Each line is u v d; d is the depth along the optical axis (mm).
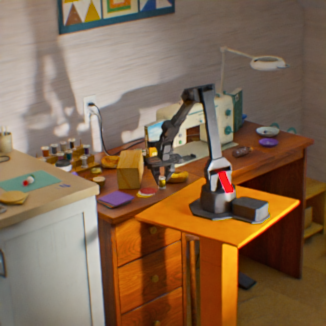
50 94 3322
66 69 3347
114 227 2950
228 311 2962
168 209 2855
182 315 3349
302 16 4361
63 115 3396
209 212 2798
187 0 3731
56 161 3163
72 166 3343
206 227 2704
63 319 2857
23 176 2867
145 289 3151
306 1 4264
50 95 3323
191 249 3408
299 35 4382
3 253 2550
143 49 3617
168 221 2759
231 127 3583
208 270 2903
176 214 2812
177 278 3268
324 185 4262
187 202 2909
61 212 2723
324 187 4239
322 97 4424
